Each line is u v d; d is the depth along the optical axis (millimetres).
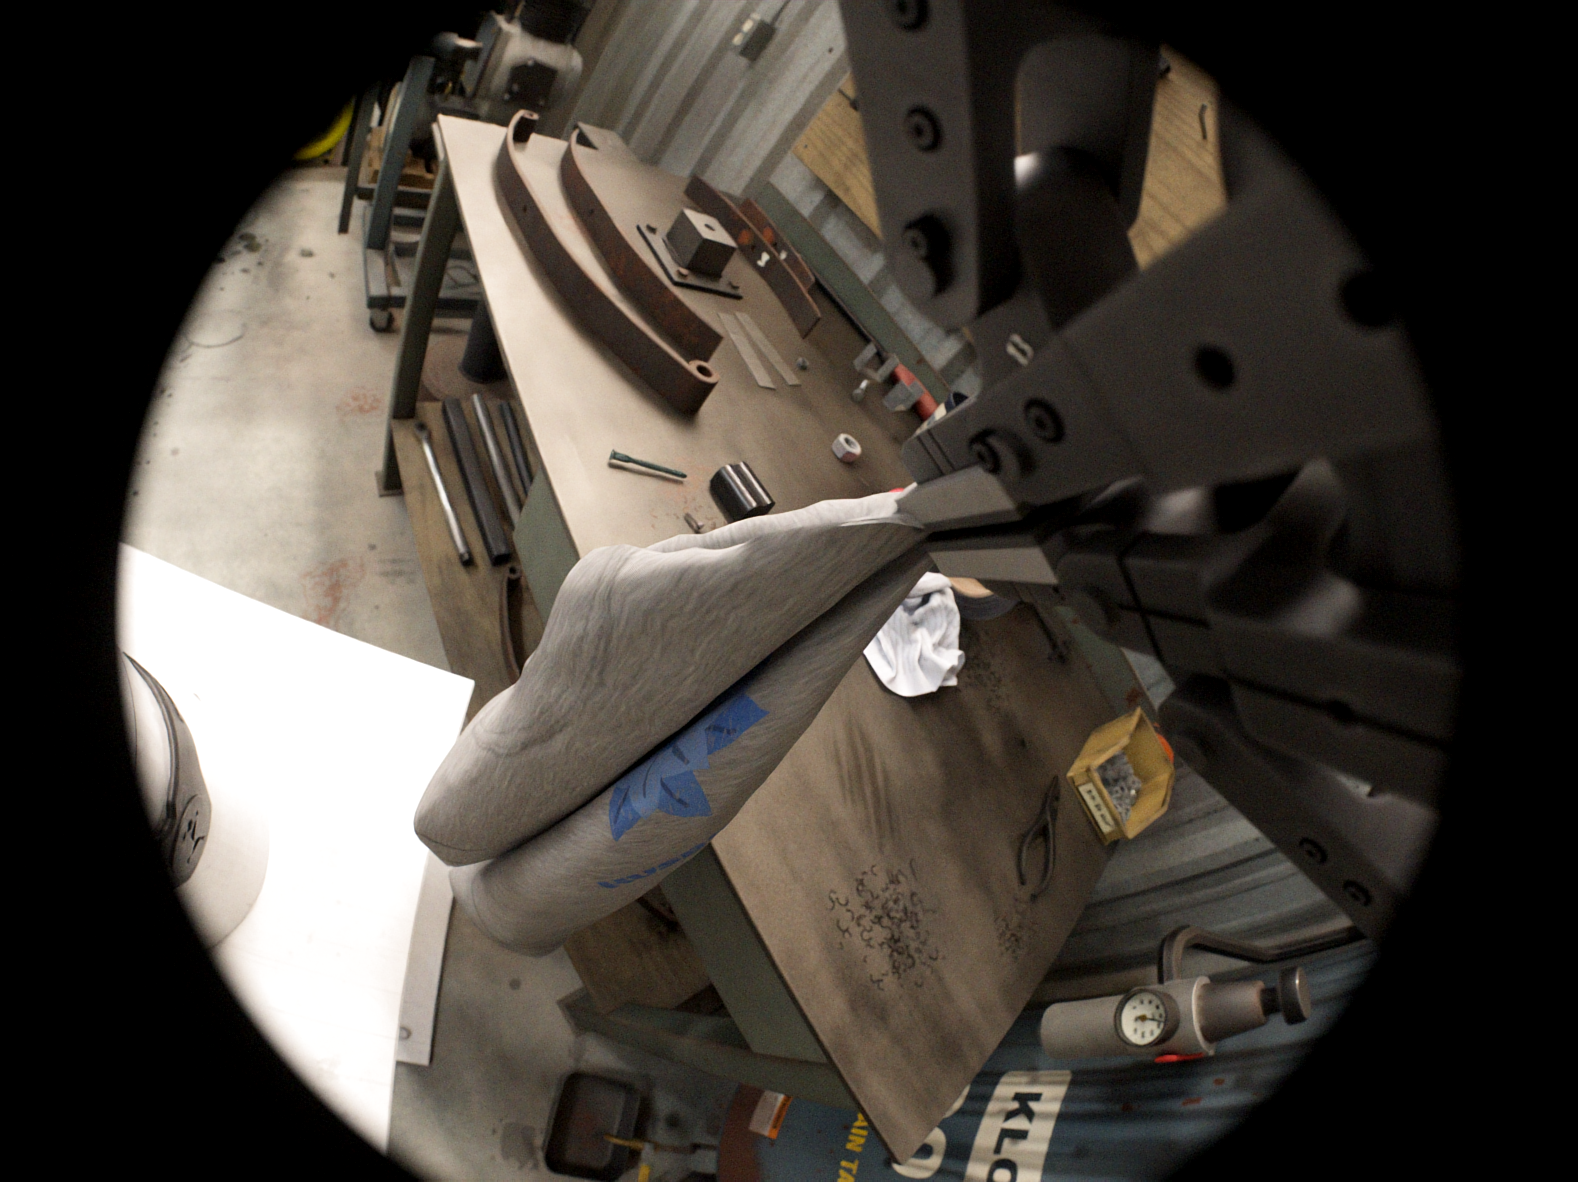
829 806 412
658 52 1245
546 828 225
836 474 649
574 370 487
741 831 361
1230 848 692
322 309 1256
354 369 1250
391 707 335
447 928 842
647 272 581
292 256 1254
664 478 484
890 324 919
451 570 951
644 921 849
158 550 765
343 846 275
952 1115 493
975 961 410
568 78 1105
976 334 52
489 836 206
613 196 726
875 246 956
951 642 578
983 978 405
